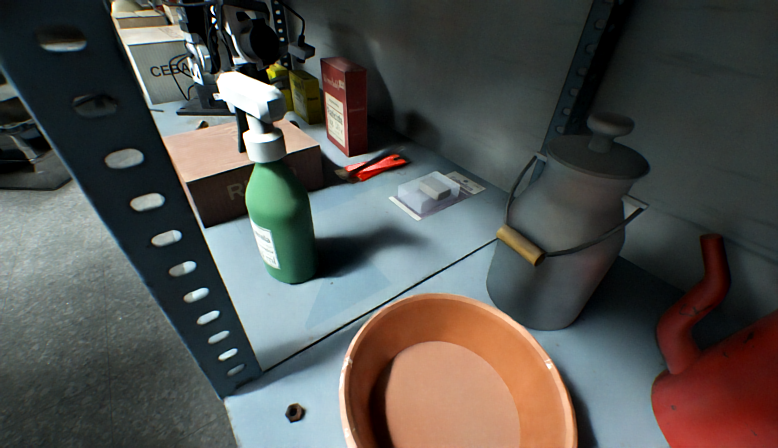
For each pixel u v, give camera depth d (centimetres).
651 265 43.4
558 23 42.4
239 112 31.5
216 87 78.8
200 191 43.7
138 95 14.4
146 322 113.2
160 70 83.4
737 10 29.9
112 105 208.1
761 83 30.3
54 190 175.9
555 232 27.9
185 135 53.0
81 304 118.5
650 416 28.2
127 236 17.2
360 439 20.8
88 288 124.3
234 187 46.4
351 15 78.3
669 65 35.1
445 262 42.3
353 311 36.1
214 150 49.0
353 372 24.4
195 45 72.6
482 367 28.8
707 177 35.7
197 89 79.0
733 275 36.8
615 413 28.4
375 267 41.4
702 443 24.0
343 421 21.3
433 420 25.3
